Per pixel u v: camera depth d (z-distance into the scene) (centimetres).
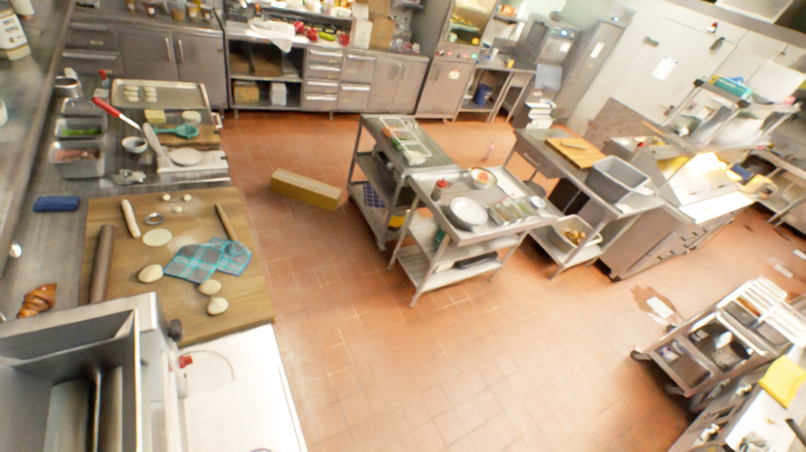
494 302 276.3
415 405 200.3
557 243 313.2
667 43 504.4
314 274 248.2
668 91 512.1
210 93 329.8
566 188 381.7
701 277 391.2
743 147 314.3
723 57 455.6
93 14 255.7
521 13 494.9
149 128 149.8
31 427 56.1
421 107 460.4
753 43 432.6
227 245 129.8
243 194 287.6
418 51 426.5
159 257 122.6
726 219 366.3
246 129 358.0
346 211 307.5
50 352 58.7
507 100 582.0
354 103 412.5
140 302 69.5
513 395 221.9
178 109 195.8
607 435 219.4
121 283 112.2
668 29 500.8
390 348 222.2
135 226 126.3
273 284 233.0
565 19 547.4
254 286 124.6
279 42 325.1
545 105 336.4
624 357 271.6
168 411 65.2
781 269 462.4
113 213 130.8
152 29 276.3
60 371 62.9
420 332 237.1
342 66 373.0
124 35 270.8
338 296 240.2
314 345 209.9
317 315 225.1
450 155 441.0
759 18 441.5
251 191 292.9
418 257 256.0
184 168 161.0
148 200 139.9
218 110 353.1
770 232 549.0
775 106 270.1
